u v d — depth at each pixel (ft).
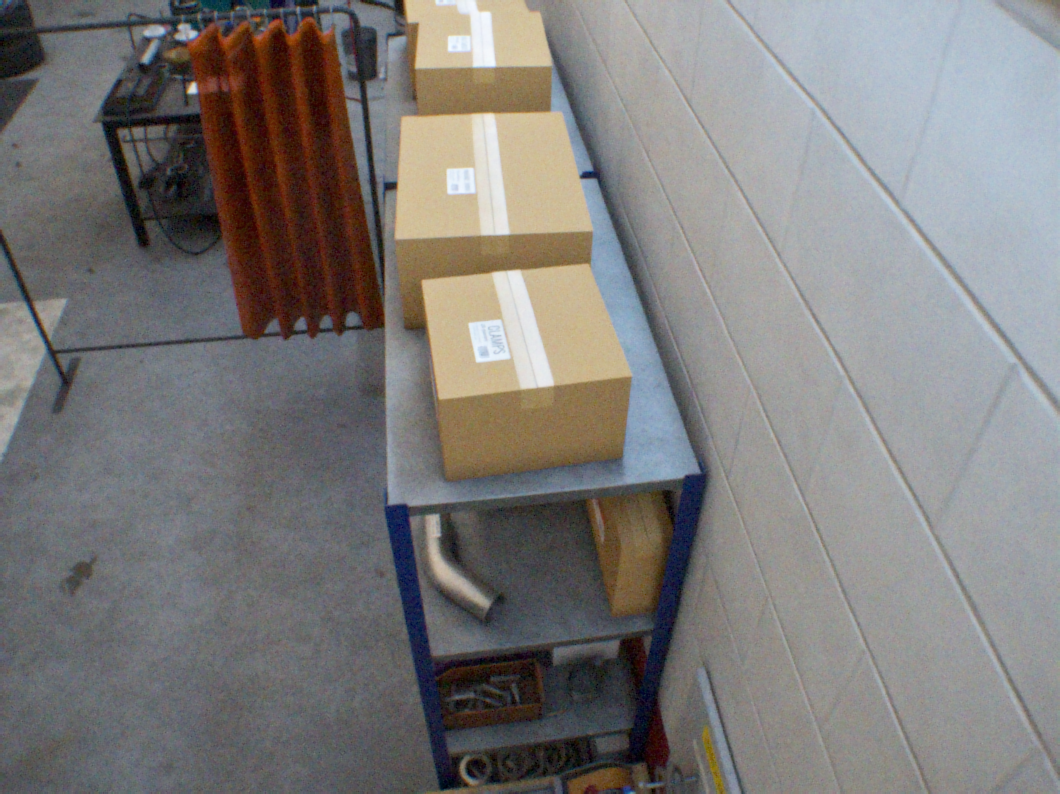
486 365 4.175
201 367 14.004
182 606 10.669
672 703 5.692
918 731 2.499
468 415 4.098
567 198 5.212
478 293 4.588
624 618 5.510
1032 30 1.786
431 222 4.954
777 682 3.694
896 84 2.379
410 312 5.168
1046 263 1.827
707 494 4.567
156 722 9.480
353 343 14.637
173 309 15.082
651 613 5.547
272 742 9.432
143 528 11.529
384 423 13.297
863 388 2.751
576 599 5.601
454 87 6.226
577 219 5.045
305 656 10.288
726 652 4.415
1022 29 1.818
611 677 6.766
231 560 11.254
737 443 4.029
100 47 23.869
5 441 12.524
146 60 15.705
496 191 5.234
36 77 22.277
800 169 3.088
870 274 2.645
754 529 3.876
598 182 6.643
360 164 19.112
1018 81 1.855
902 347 2.487
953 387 2.237
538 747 7.697
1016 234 1.923
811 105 2.944
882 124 2.482
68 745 9.168
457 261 4.974
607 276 5.742
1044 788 1.908
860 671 2.881
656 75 4.883
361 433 13.116
